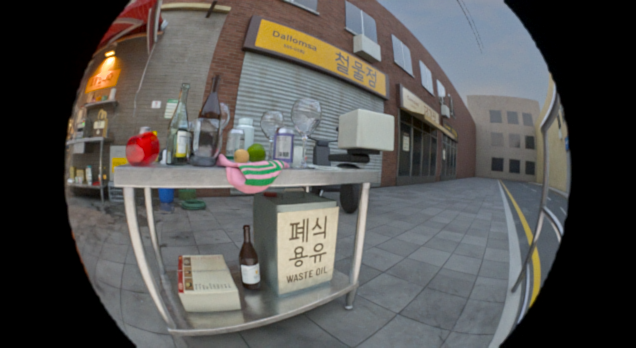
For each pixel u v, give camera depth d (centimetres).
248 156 61.6
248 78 310.8
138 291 48.8
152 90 209.5
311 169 57.9
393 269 113.8
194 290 44.5
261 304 56.9
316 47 374.8
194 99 260.1
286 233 62.6
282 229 61.7
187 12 206.7
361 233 73.7
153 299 28.0
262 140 340.3
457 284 82.0
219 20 254.3
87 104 92.0
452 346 35.0
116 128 173.3
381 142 215.4
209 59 262.9
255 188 42.1
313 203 67.5
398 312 70.1
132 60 164.6
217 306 47.0
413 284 93.0
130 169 26.4
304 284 68.0
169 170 32.5
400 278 101.7
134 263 69.5
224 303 48.4
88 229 58.1
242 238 152.9
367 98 505.9
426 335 49.2
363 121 206.6
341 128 240.5
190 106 257.7
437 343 41.4
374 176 72.2
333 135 439.4
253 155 67.4
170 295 45.6
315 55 375.3
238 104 306.6
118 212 131.1
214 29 253.9
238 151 59.0
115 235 85.9
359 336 57.1
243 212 230.5
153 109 217.2
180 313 38.8
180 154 38.8
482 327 35.8
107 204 136.5
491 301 51.5
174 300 44.0
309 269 68.7
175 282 54.7
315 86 399.2
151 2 77.6
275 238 62.1
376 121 211.8
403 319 64.2
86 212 78.8
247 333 54.1
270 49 313.4
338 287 72.1
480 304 54.6
